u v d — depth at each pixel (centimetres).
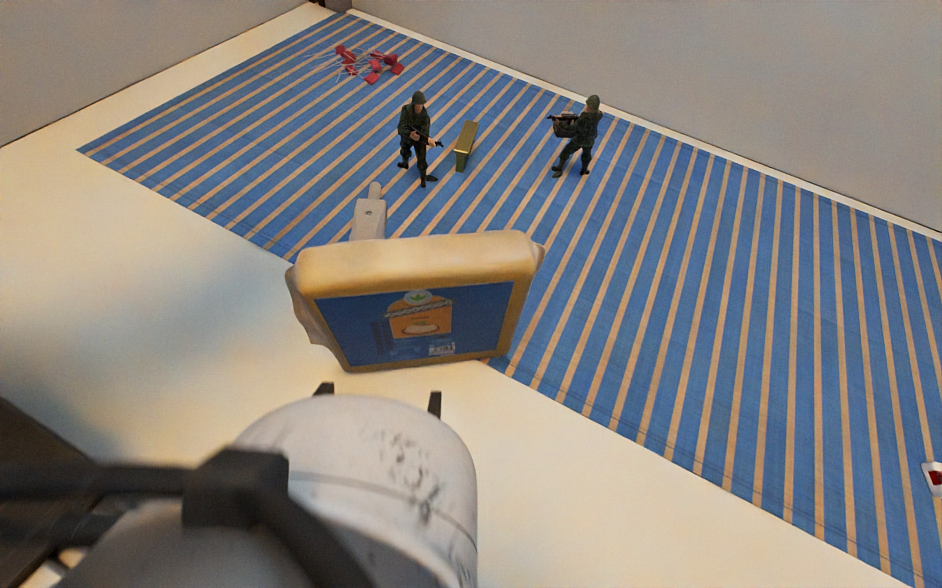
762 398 30.1
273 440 9.2
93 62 38.1
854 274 38.8
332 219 34.8
